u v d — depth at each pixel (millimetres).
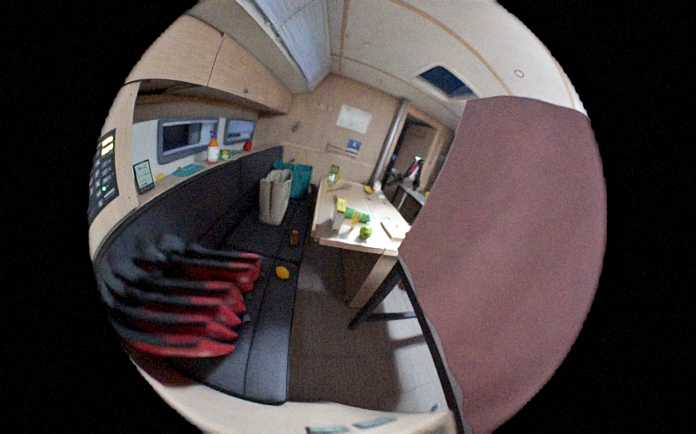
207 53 220
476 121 322
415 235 562
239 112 1141
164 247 167
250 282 400
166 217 321
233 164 782
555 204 117
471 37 261
